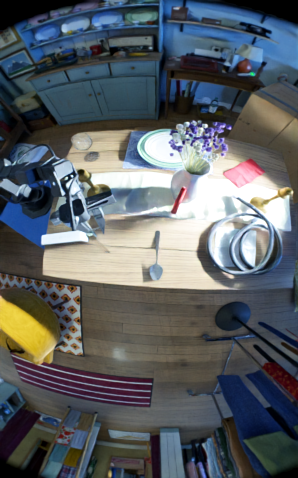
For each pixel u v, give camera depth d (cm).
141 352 127.7
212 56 58.8
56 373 124.0
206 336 123.9
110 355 127.3
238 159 62.9
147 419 118.8
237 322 126.8
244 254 59.9
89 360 126.6
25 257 133.5
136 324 129.9
